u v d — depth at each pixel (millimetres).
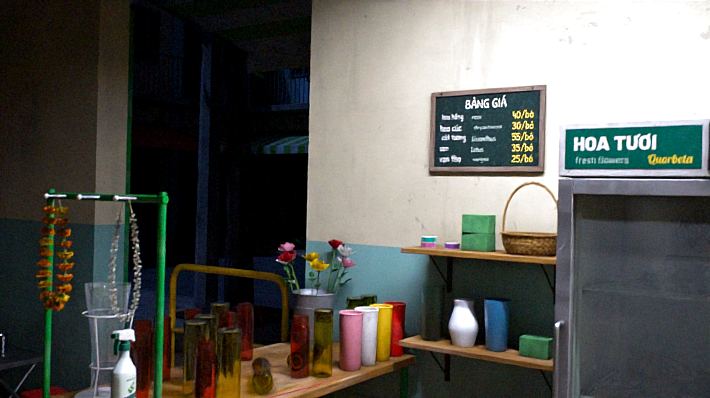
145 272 12588
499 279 2839
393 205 3135
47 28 4738
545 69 2741
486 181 2878
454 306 2774
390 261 3140
